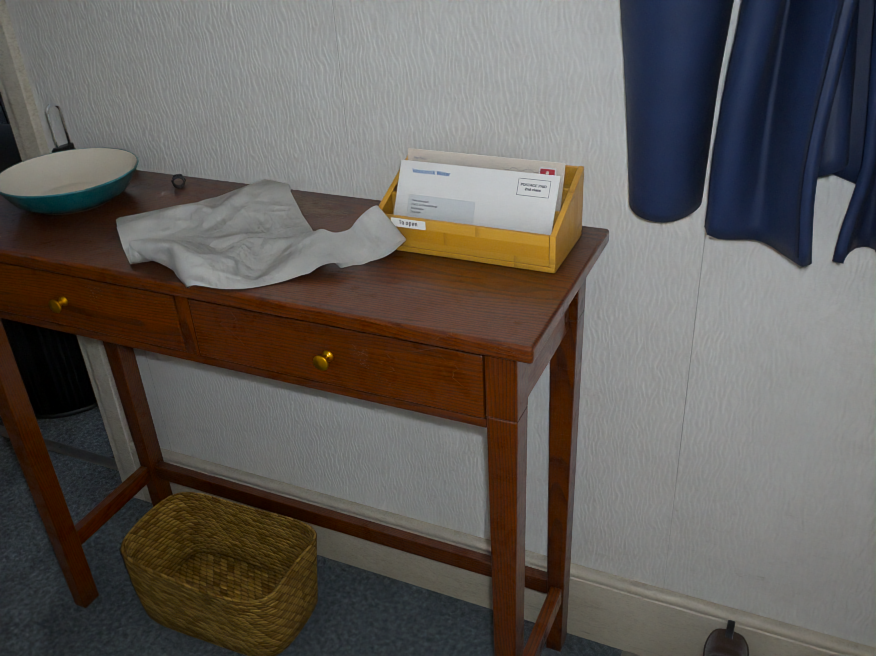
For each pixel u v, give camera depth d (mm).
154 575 1559
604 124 1105
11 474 2079
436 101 1189
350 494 1680
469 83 1155
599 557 1484
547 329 956
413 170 1132
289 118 1305
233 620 1523
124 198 1366
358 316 997
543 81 1111
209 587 1723
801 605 1353
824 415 1177
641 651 1530
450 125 1198
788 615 1373
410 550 1601
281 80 1277
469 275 1070
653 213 1040
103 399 1841
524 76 1118
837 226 1047
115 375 1702
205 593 1511
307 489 1725
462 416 1032
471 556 1544
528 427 1407
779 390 1186
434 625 1619
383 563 1715
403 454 1562
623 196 1143
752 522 1314
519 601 1175
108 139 1484
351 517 1648
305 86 1265
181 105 1380
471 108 1172
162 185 1408
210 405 1726
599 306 1240
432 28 1139
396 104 1217
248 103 1323
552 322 970
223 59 1302
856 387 1138
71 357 2212
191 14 1287
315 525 1747
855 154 988
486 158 1115
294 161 1341
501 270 1077
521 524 1106
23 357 2177
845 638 1348
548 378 1341
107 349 1671
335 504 1690
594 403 1328
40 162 1415
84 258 1176
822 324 1115
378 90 1218
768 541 1319
